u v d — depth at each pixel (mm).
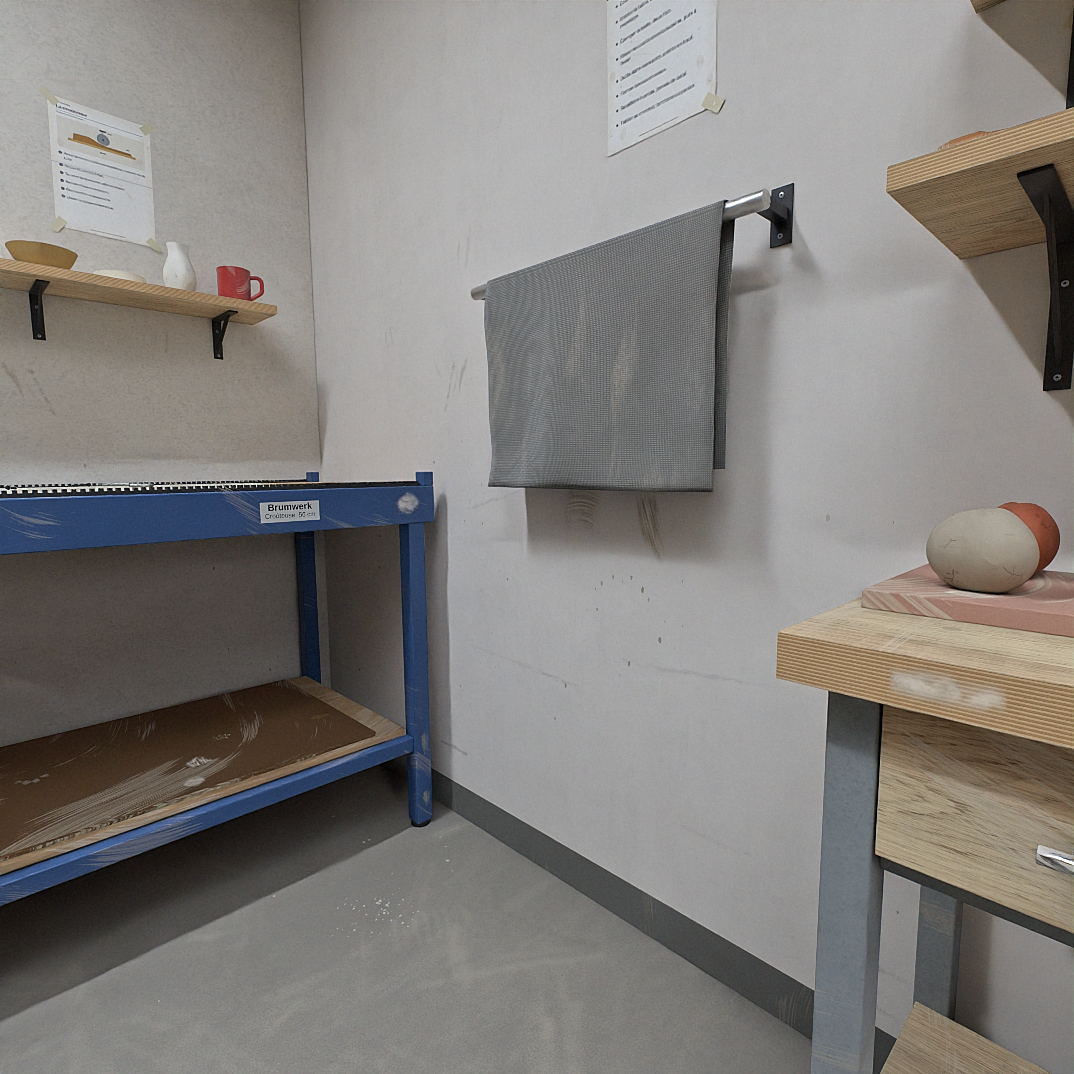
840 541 874
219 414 1779
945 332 765
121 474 1625
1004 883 440
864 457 842
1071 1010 732
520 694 1394
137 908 1272
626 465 1018
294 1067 930
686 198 999
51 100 1470
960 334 754
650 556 1109
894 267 798
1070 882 413
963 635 495
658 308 948
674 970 1104
